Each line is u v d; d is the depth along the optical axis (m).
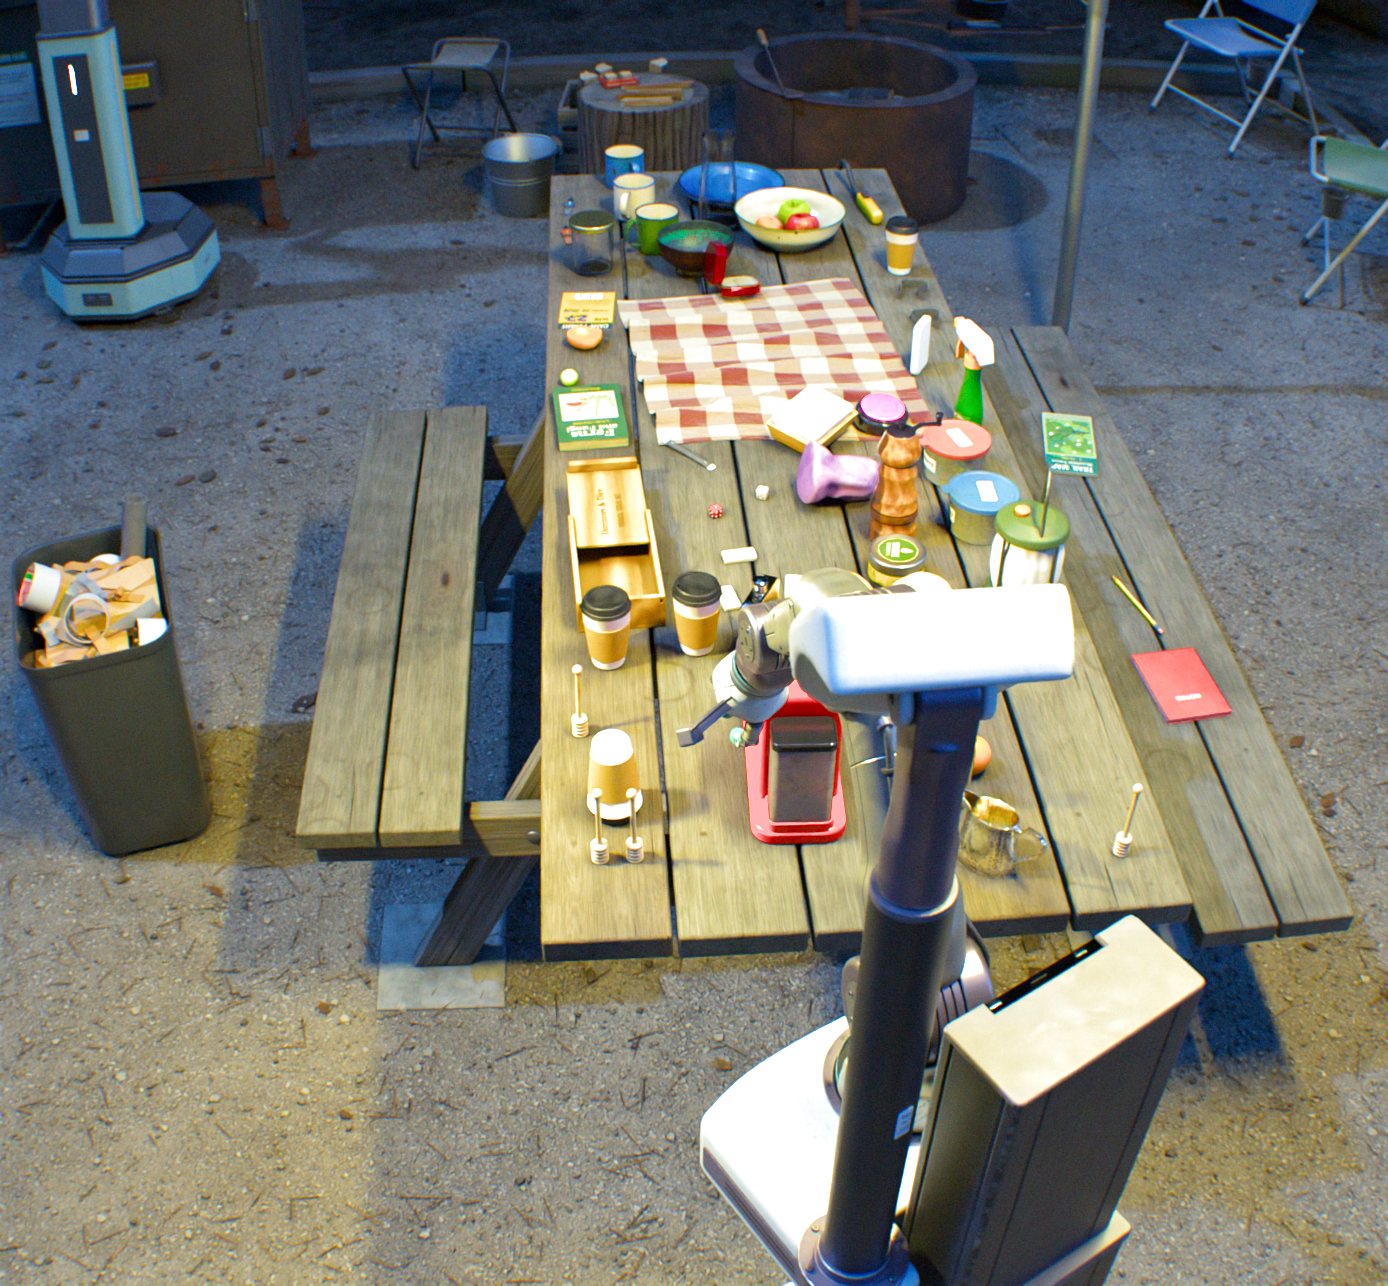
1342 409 4.153
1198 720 2.491
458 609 2.708
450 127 5.517
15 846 2.845
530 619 3.396
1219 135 5.830
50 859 2.821
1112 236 4.996
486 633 3.352
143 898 2.755
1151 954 1.089
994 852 1.792
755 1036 2.545
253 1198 2.275
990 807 1.823
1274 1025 2.535
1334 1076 2.443
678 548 2.318
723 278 2.894
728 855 1.844
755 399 2.615
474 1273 2.191
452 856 2.423
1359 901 2.746
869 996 0.941
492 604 3.430
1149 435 4.010
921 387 2.691
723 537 2.339
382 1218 2.260
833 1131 1.281
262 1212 2.255
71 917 2.711
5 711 3.149
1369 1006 2.556
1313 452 3.968
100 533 2.794
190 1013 2.550
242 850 2.856
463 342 4.369
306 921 2.726
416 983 2.618
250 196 5.258
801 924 1.761
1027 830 1.764
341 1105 2.422
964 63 5.055
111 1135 2.346
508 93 6.028
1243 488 3.823
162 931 2.695
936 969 0.921
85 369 4.302
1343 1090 2.419
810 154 4.831
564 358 2.763
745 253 3.105
